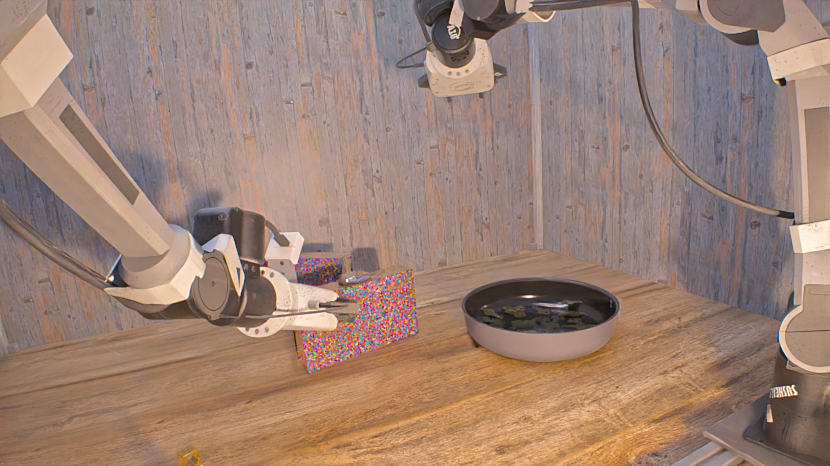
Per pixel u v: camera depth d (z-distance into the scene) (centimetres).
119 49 80.5
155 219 29.0
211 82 88.9
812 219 32.8
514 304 85.5
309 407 58.7
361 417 55.7
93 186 24.2
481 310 82.3
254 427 54.9
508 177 122.8
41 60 18.7
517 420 52.7
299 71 95.7
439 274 113.0
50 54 19.3
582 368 63.0
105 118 82.0
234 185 94.8
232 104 91.5
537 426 51.2
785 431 36.7
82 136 22.8
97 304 87.6
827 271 31.9
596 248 110.1
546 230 127.4
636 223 97.2
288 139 97.5
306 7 93.5
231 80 90.4
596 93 101.2
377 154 106.4
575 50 104.7
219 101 90.3
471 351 70.9
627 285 94.5
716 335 68.4
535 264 115.1
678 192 85.9
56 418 57.3
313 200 102.3
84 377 69.7
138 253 30.0
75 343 84.4
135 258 30.3
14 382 67.9
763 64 65.8
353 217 107.0
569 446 47.3
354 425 54.2
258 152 95.5
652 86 86.9
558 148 116.8
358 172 105.4
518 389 59.2
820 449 34.6
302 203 101.5
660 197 90.1
